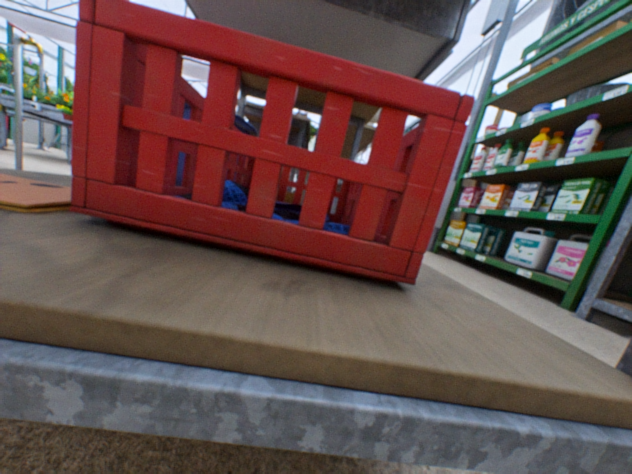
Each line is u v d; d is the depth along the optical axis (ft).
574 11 5.607
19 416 0.232
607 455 0.297
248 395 0.246
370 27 1.575
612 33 3.460
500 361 0.335
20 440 0.540
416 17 1.431
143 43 0.466
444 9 1.432
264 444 0.259
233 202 0.836
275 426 0.255
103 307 0.253
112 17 0.436
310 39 1.830
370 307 0.420
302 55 0.456
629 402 0.313
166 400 0.239
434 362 0.294
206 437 0.252
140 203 0.504
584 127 3.628
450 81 10.589
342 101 0.485
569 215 3.497
